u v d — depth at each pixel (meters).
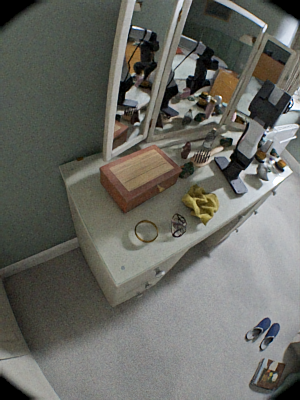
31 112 0.471
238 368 0.956
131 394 0.784
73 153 0.699
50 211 0.864
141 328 1.060
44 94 0.455
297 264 1.547
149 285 0.798
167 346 1.017
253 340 1.092
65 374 0.775
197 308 1.196
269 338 1.095
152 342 1.018
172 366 0.939
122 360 0.916
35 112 0.480
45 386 0.588
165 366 0.934
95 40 0.407
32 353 0.791
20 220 0.775
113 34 0.417
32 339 0.846
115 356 0.923
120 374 0.858
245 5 0.456
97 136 0.705
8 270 0.971
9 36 0.258
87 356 0.884
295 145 2.369
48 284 1.081
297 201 2.082
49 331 0.912
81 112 0.583
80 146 0.693
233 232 1.607
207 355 1.007
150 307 1.150
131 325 1.060
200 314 1.174
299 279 1.454
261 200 1.036
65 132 0.606
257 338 1.103
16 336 0.702
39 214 0.830
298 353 0.956
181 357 0.983
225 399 0.801
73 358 0.854
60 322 0.966
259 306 1.259
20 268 1.039
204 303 1.223
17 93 0.397
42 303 1.001
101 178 0.624
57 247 1.125
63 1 0.262
